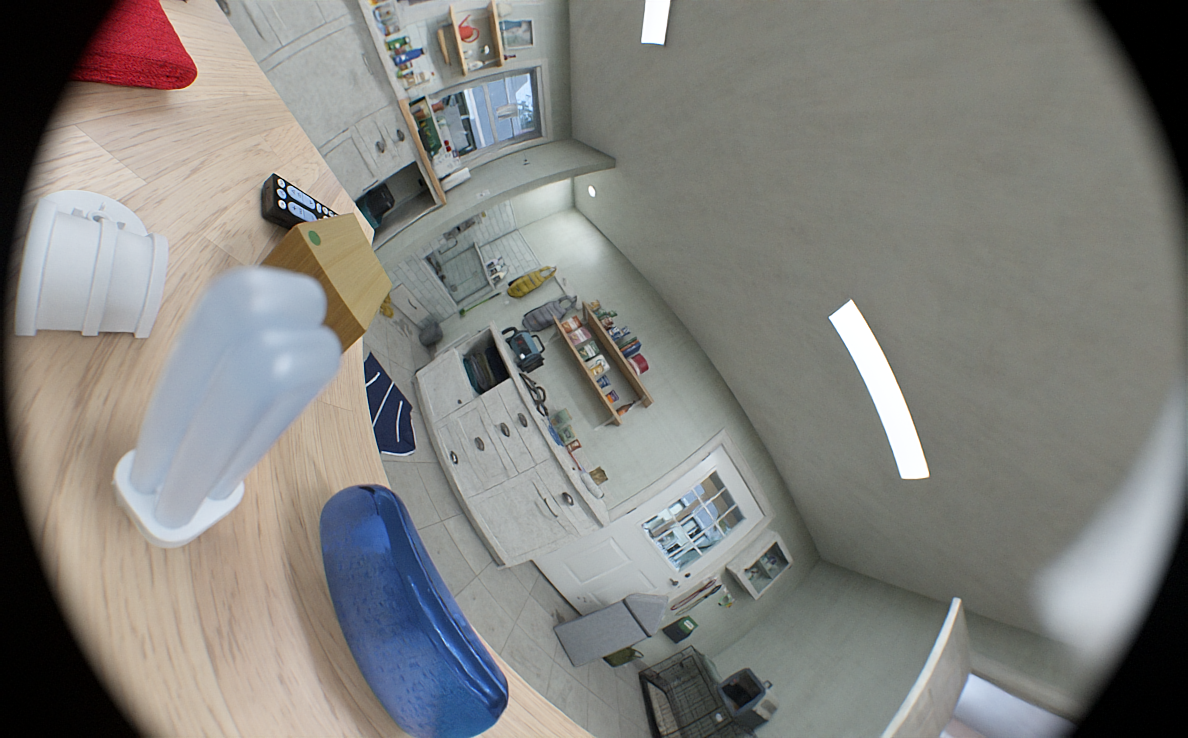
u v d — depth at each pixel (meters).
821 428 1.229
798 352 1.259
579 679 0.558
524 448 1.416
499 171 1.698
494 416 1.478
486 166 1.771
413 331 1.968
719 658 0.931
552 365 2.228
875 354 0.665
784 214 0.891
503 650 0.493
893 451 0.606
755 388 1.840
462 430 1.424
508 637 0.598
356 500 0.063
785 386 1.487
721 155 0.976
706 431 2.048
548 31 0.751
